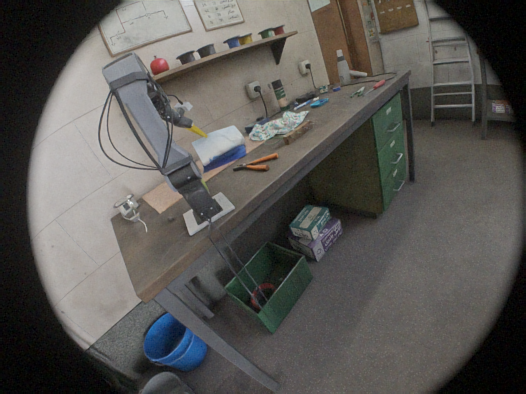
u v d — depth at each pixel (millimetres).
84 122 816
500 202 1223
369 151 1256
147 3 856
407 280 1102
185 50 1040
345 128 867
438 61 1971
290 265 1433
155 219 733
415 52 2192
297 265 1187
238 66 1259
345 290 1193
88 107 814
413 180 1712
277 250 1417
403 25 2082
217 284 1409
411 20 1995
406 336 891
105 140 885
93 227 904
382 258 1270
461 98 2142
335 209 1793
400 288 1083
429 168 1779
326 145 799
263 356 1045
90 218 891
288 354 1015
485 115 1679
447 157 1806
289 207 1759
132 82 424
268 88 1434
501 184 1328
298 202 1825
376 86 1120
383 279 1161
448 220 1296
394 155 1417
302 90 1651
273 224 1668
